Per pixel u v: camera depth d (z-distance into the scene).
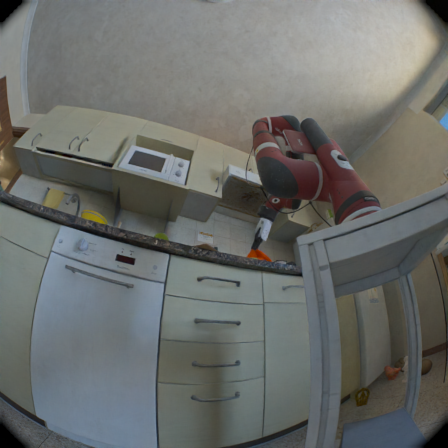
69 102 1.299
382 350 0.789
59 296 0.395
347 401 0.588
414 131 1.062
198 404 0.401
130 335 0.448
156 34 0.930
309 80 1.275
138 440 0.234
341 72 1.118
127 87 1.339
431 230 0.151
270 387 0.511
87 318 0.411
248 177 1.342
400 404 0.250
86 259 0.497
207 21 0.872
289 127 0.760
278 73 1.268
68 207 1.057
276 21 0.833
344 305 0.898
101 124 1.168
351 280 0.463
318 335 0.182
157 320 0.510
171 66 1.224
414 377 0.173
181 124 1.766
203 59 1.188
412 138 1.103
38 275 0.387
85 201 1.147
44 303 0.354
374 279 0.427
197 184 1.246
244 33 0.968
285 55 1.106
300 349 0.648
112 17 0.657
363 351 0.750
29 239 0.416
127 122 1.299
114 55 1.016
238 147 2.017
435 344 0.509
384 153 1.492
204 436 0.324
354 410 0.445
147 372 0.404
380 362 0.724
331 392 0.130
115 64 1.101
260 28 0.913
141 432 0.261
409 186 1.179
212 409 0.403
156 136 1.342
